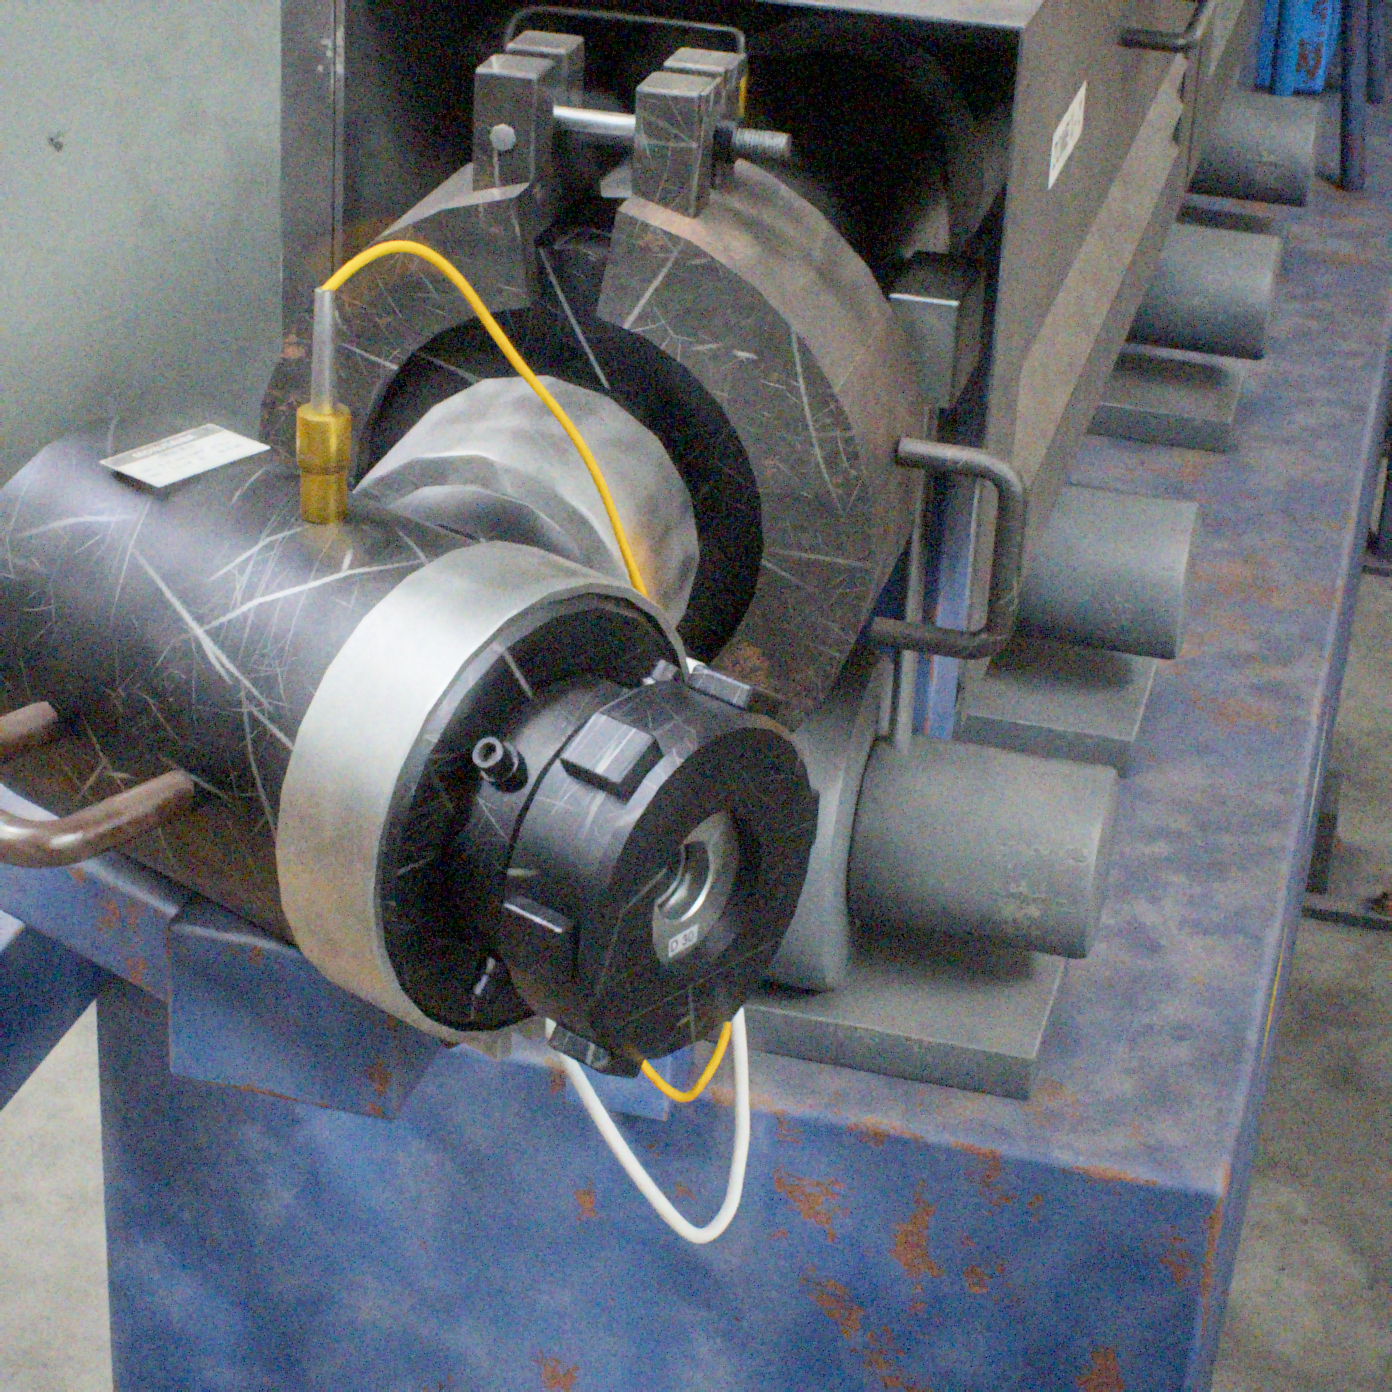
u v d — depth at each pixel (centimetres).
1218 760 217.7
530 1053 181.6
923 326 165.0
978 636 146.5
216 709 117.2
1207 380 278.0
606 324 141.8
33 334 275.8
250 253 282.8
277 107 278.4
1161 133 225.5
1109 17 180.0
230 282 283.0
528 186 140.1
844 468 138.9
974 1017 180.7
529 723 113.7
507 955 110.4
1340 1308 265.4
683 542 138.1
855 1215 178.8
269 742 115.5
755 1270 182.4
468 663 112.0
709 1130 179.4
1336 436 275.2
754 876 115.8
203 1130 190.5
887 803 176.9
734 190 143.7
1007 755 179.1
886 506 142.8
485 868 112.7
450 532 123.8
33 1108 287.1
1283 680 229.7
